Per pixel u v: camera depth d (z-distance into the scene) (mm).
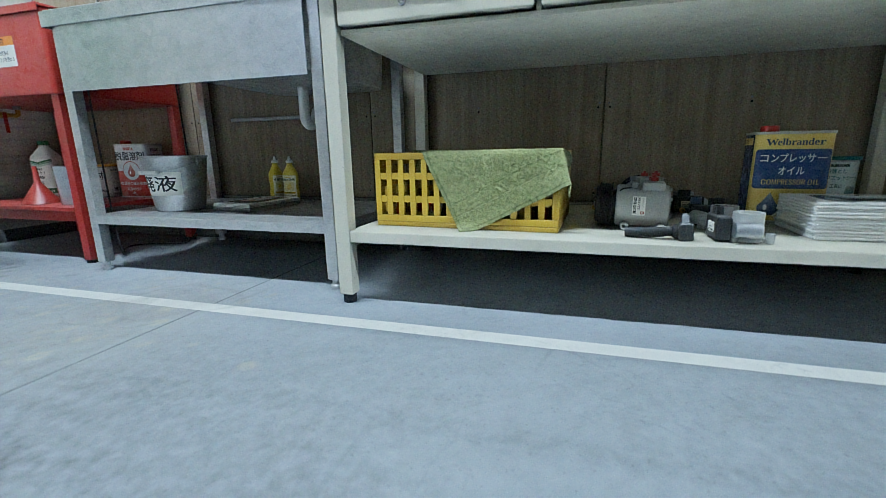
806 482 530
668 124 1487
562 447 599
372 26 1044
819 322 1005
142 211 1601
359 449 601
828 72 1335
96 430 652
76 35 1345
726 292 1221
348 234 1135
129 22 1280
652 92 1480
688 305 1126
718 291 1230
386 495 520
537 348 897
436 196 1149
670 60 1445
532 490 524
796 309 1087
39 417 686
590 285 1302
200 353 898
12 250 1913
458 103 1672
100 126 2200
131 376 809
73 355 898
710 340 921
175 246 1943
